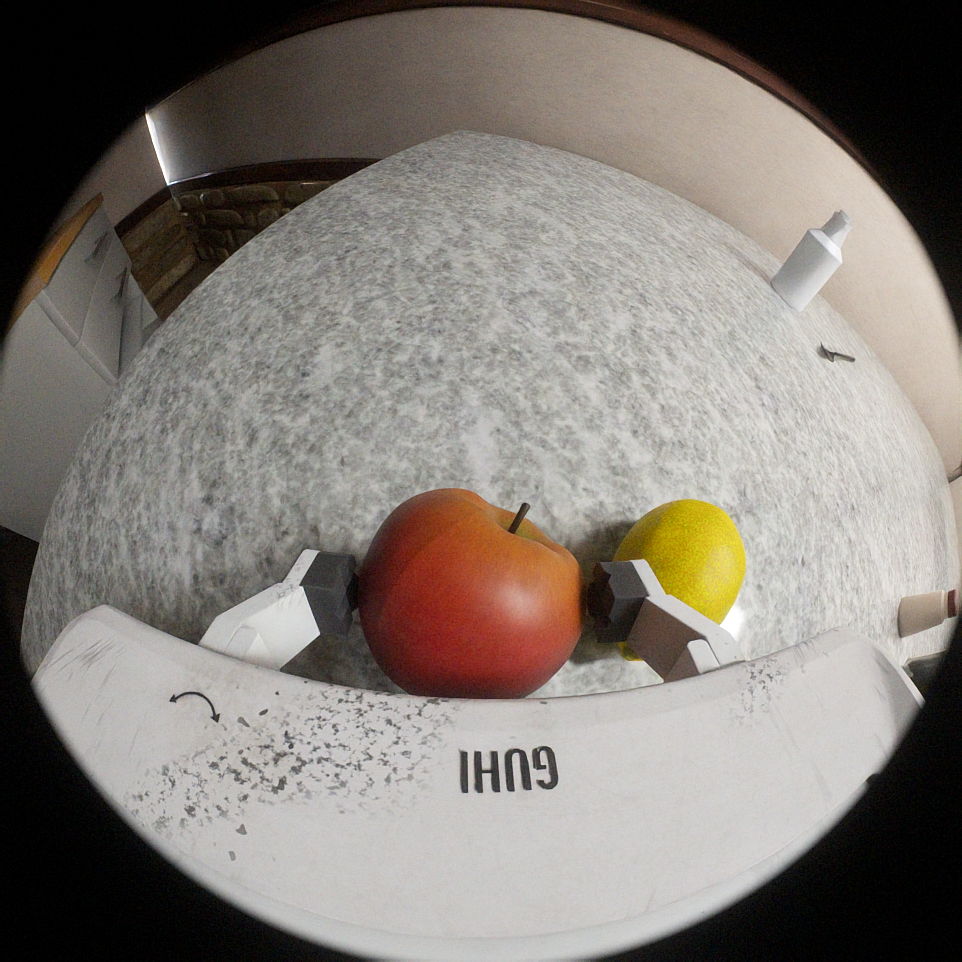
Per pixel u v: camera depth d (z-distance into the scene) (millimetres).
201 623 159
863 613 198
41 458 330
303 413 220
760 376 293
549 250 321
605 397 249
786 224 452
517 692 76
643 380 261
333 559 87
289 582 77
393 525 86
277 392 224
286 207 994
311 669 161
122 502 176
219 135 643
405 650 73
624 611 80
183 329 244
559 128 537
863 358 416
